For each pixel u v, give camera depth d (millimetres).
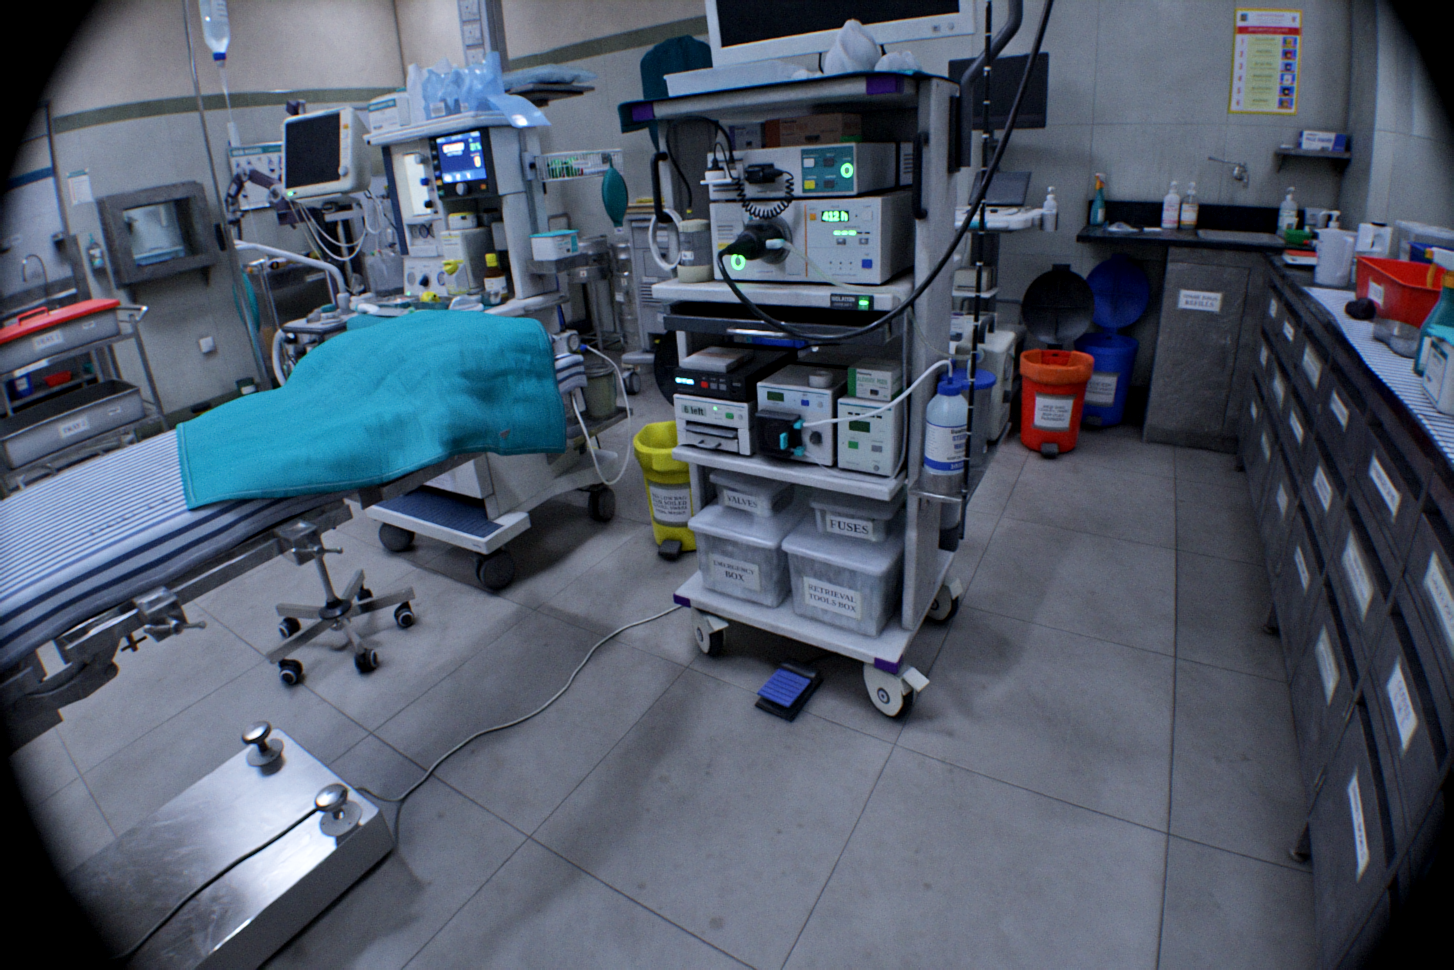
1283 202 2732
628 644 1987
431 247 2294
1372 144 2202
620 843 1390
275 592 2346
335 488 1100
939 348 1491
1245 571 2077
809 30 1448
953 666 1812
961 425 1339
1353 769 987
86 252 3654
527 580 2335
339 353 1460
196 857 1209
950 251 1106
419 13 5047
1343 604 1202
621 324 4510
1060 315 3074
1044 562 2226
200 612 2243
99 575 826
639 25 4152
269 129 4523
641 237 3845
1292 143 2708
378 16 5059
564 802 1492
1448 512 808
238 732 1708
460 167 2081
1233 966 1030
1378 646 993
